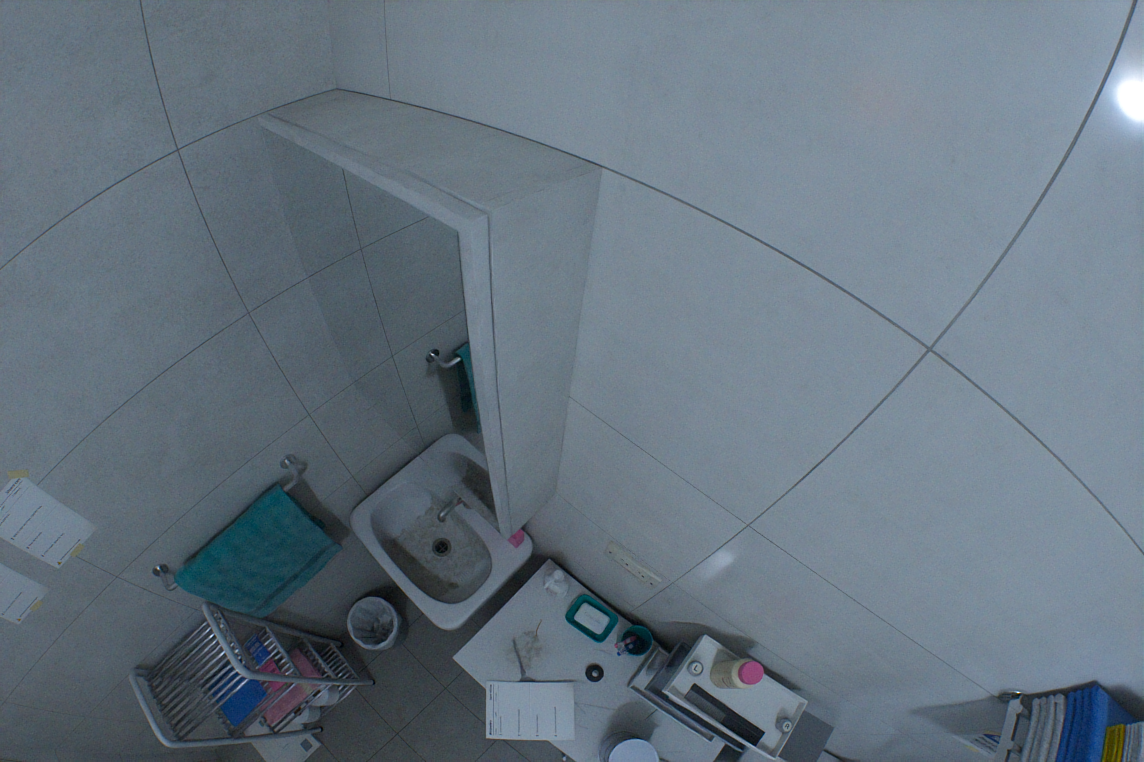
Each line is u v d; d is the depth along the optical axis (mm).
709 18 184
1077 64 71
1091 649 179
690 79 219
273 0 298
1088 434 152
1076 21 58
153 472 503
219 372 560
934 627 330
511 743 1294
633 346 405
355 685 1230
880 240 205
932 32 117
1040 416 176
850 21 140
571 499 740
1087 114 82
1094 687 170
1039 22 74
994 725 320
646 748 682
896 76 144
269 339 622
